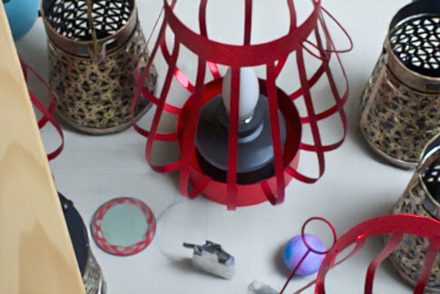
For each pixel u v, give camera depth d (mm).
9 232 541
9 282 531
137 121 1140
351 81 1168
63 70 1067
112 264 1089
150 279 1082
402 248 1043
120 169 1130
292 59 1179
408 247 1033
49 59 1085
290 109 1125
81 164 1132
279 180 994
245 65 882
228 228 1103
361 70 1174
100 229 1098
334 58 1180
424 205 973
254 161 1082
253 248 1094
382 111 1074
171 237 1100
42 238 540
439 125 1135
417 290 997
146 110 1139
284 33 1192
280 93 1121
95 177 1126
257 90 1023
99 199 1117
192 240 1098
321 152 1002
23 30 1167
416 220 805
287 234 1100
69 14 1111
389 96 1052
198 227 1104
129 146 1140
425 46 1112
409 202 1003
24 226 542
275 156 971
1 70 577
